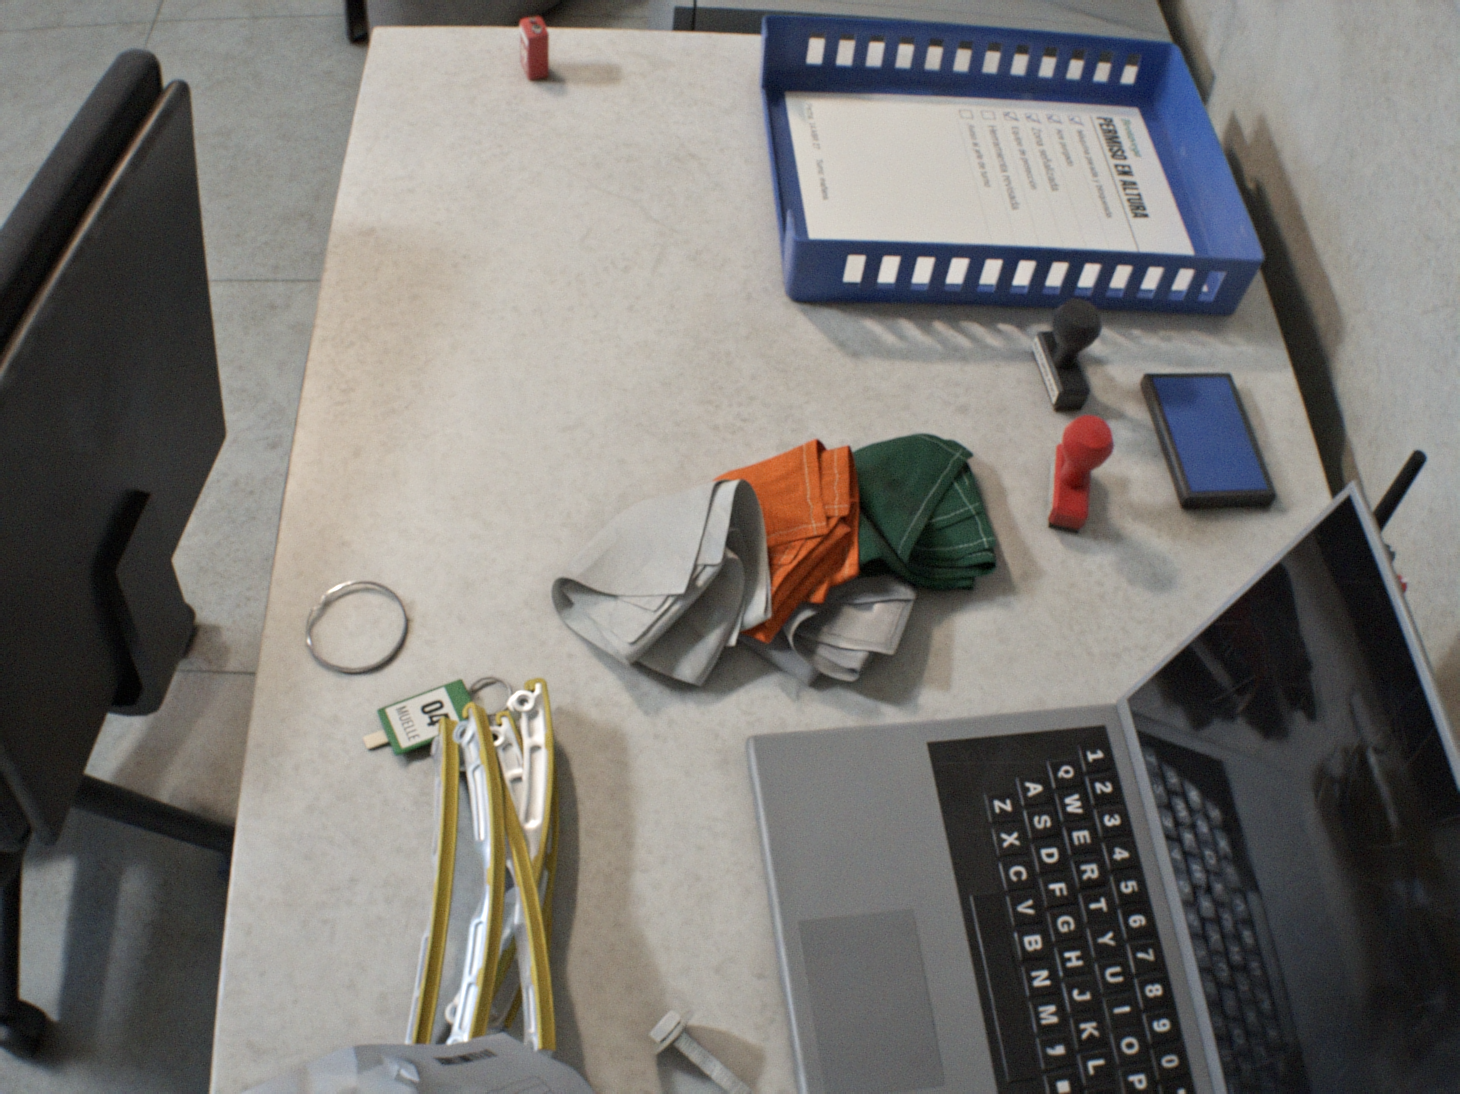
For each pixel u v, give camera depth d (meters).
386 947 0.820
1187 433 1.044
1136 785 0.889
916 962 0.821
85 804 1.514
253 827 0.852
